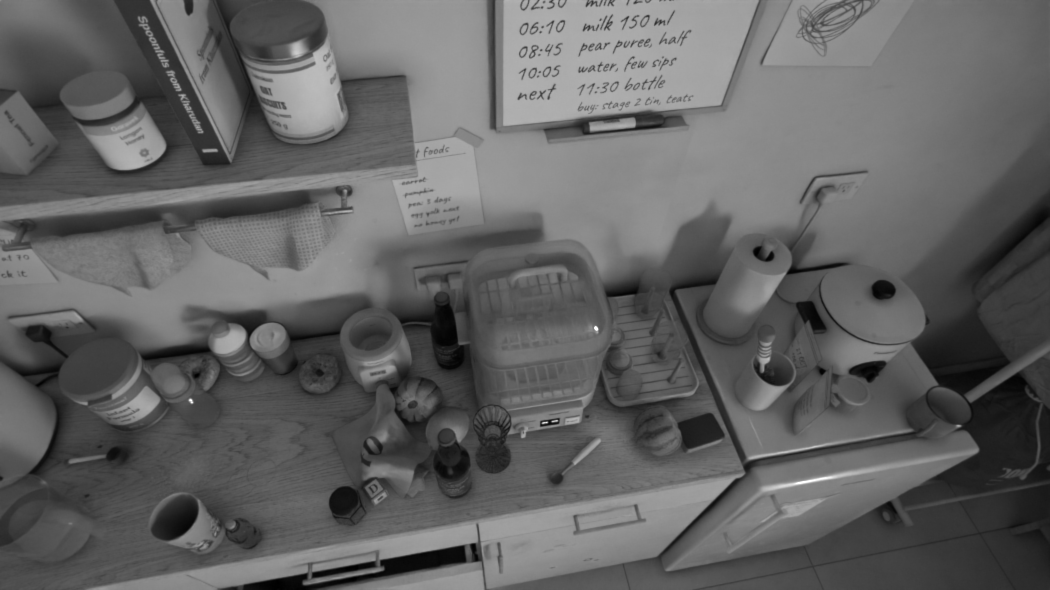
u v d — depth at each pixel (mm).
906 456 1142
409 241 1105
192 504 991
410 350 1267
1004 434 1625
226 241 938
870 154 1134
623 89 896
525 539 1253
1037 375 1431
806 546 1837
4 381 1018
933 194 1278
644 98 917
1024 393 1621
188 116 644
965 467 1741
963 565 1810
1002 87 1049
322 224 987
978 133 1140
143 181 682
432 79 837
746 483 1149
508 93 866
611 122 916
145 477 1089
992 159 1214
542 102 890
